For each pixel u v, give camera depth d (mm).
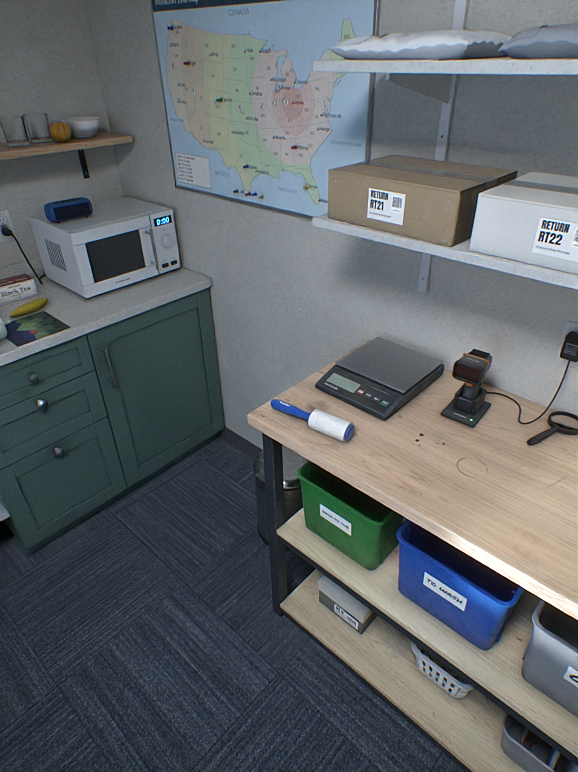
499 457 1181
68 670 1673
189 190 1968
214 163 1812
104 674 1661
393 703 1507
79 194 2187
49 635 1774
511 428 1270
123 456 2140
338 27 1294
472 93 1157
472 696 1506
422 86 1084
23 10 1816
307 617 1719
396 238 1096
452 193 983
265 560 2020
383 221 1117
